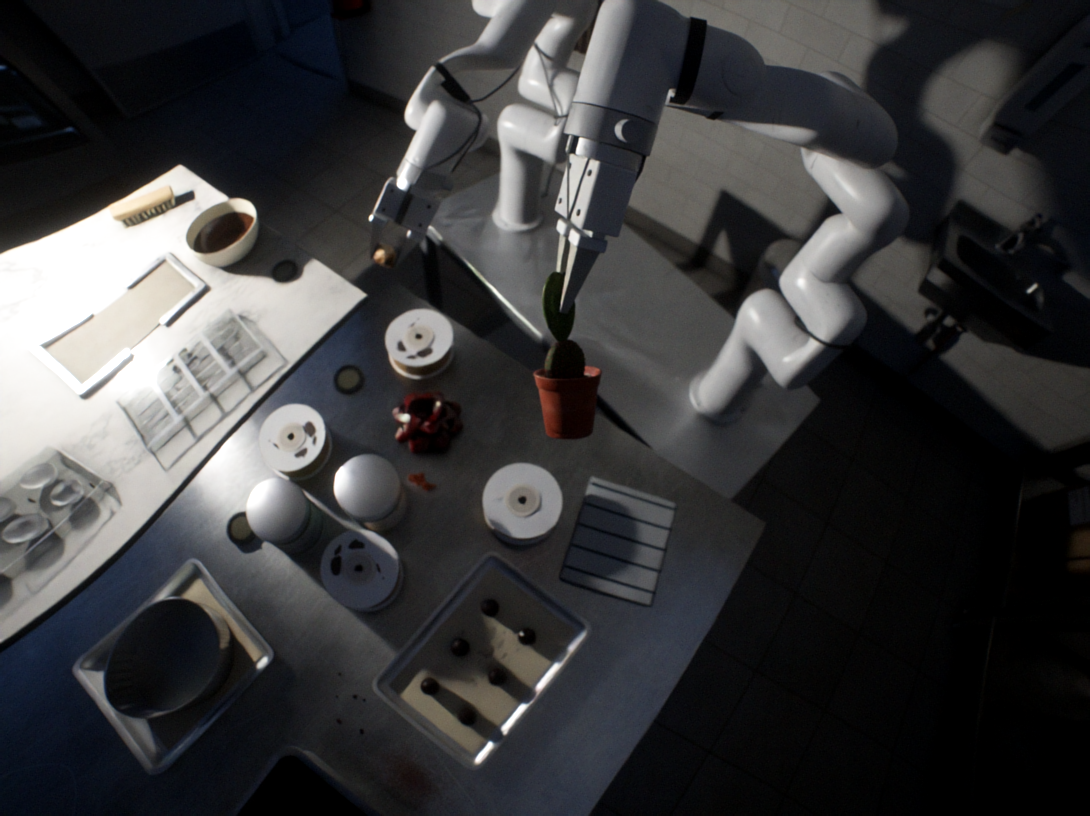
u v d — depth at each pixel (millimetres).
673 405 1108
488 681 683
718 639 1589
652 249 1311
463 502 807
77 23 2195
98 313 877
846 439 1994
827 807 1345
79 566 667
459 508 802
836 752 1425
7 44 1717
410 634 704
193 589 676
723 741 1428
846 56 1315
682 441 1071
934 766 1427
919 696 1528
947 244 1334
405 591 732
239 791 569
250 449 798
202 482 759
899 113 1342
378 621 706
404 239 2211
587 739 661
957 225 1398
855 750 1431
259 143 2465
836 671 1557
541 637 722
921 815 1361
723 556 811
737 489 1035
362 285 2074
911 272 1706
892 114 1358
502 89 2183
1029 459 1800
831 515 1833
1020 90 1079
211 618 624
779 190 1823
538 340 1173
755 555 1735
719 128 1776
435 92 782
